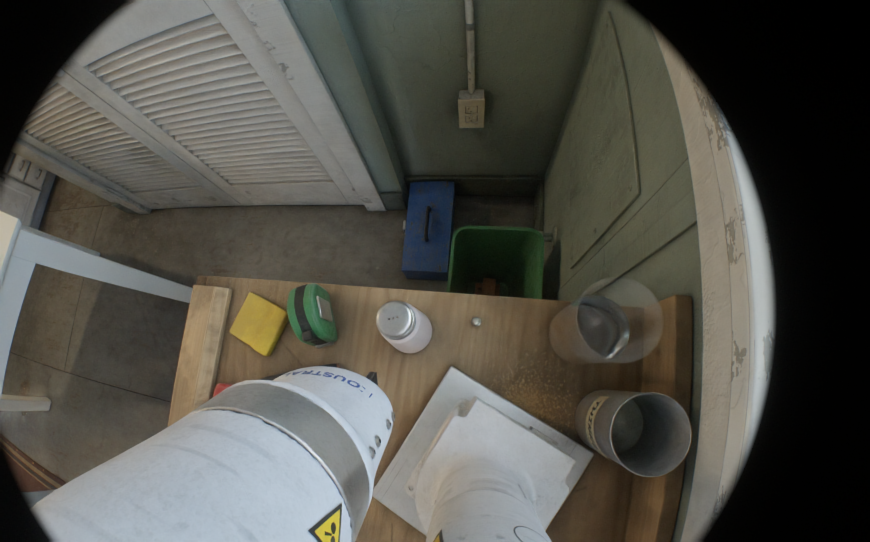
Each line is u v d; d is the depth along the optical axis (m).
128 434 1.616
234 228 1.665
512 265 1.129
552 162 1.066
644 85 0.409
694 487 0.241
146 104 0.952
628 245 0.476
